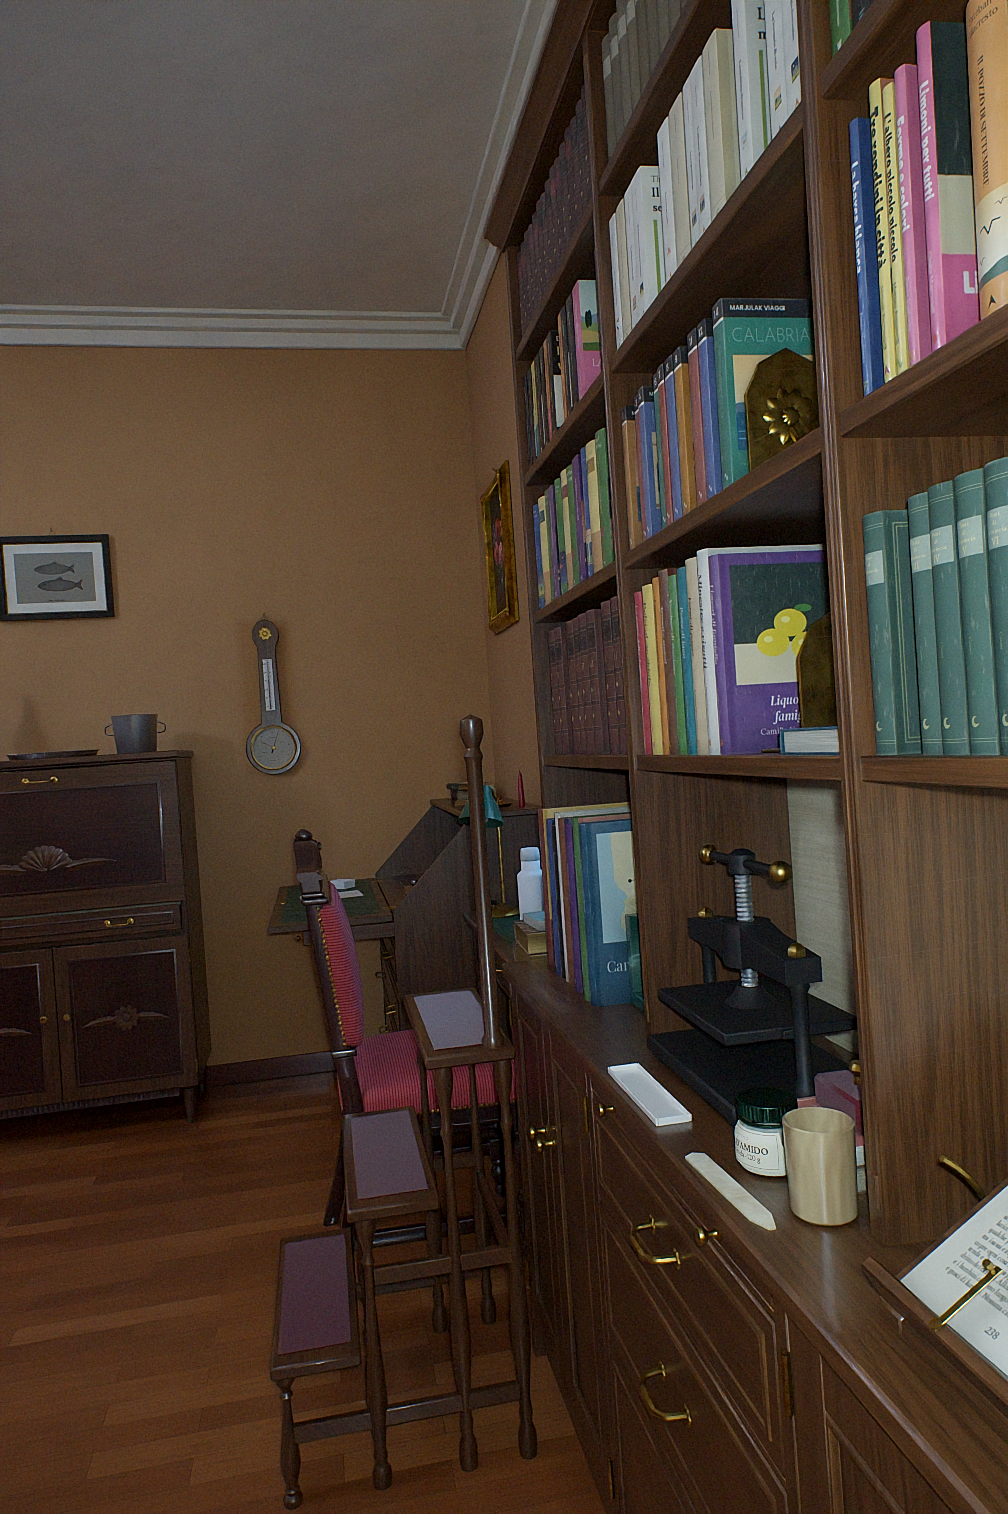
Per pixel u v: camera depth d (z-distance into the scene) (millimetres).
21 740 3664
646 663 1387
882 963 837
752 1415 907
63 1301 2335
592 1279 1476
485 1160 2945
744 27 967
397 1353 2042
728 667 1131
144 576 3742
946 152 708
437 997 2069
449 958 2984
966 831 851
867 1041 841
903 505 839
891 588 803
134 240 3182
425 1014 1944
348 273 3489
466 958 2994
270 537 3828
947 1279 703
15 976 3268
